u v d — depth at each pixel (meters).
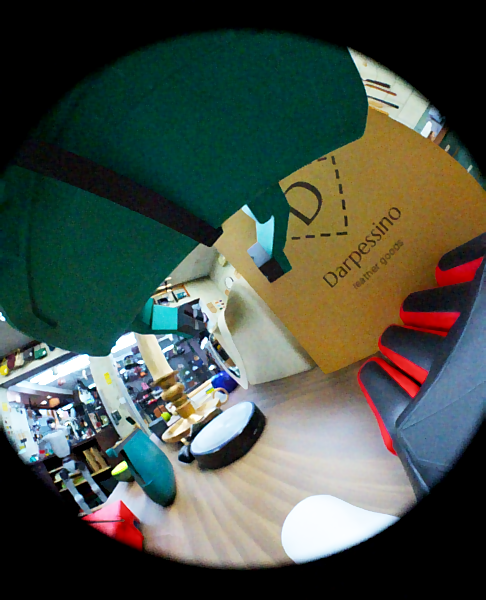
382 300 0.097
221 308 3.172
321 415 0.098
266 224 0.055
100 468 0.493
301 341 0.175
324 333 0.150
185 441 0.170
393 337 0.068
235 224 0.194
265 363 0.304
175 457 0.153
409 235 0.065
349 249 0.109
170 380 0.308
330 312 0.139
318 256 0.133
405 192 0.054
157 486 0.055
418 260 0.064
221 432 0.139
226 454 0.101
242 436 0.117
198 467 0.107
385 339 0.077
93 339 0.054
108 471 0.596
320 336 0.155
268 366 0.297
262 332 0.282
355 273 0.111
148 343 0.332
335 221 0.109
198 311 0.099
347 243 0.108
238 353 0.236
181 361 5.010
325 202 0.108
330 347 0.148
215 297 3.302
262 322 0.263
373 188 0.073
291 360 0.239
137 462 0.068
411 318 0.061
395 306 0.089
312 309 0.154
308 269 0.145
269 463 0.075
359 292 0.112
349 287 0.119
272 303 0.192
